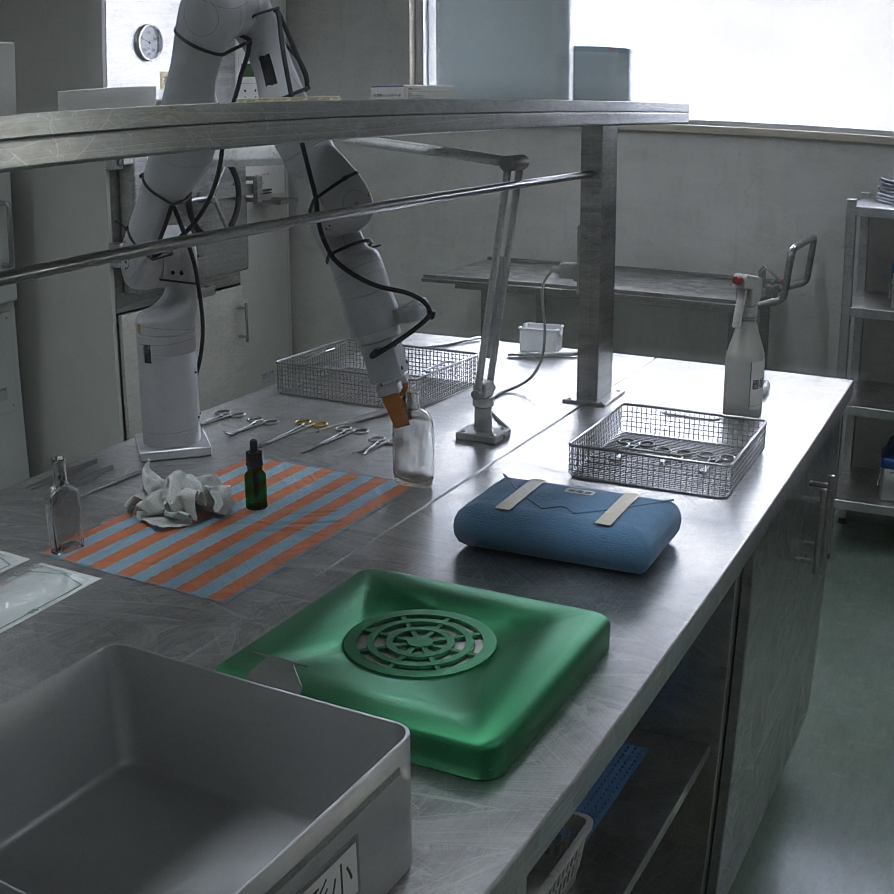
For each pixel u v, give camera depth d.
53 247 3.874
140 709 0.917
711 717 1.674
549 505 1.403
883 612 3.197
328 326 4.761
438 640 1.100
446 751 0.933
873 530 3.825
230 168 4.012
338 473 1.696
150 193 1.610
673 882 1.774
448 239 4.415
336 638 1.105
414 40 4.312
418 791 0.913
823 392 2.156
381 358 1.578
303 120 0.943
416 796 0.906
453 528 1.417
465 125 1.203
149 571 1.342
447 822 0.871
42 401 4.078
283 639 1.101
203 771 0.901
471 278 3.754
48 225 3.862
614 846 1.448
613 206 2.033
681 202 3.965
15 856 0.801
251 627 1.204
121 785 0.903
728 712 1.684
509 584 1.313
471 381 2.183
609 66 1.766
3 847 0.809
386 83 4.370
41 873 0.784
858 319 3.701
